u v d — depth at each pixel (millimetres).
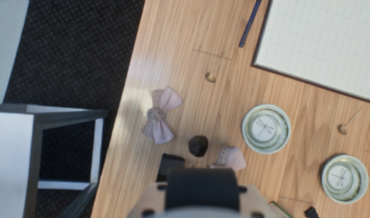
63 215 825
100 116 1123
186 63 438
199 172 116
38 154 567
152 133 422
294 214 465
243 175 452
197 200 104
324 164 473
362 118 484
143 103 428
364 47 470
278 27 447
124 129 424
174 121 435
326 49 460
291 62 451
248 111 453
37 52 1279
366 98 477
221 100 447
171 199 105
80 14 1307
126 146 424
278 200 461
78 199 971
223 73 447
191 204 103
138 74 427
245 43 453
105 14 1324
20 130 524
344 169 469
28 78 1273
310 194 469
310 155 469
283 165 462
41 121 579
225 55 448
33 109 1147
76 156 1303
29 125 527
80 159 1307
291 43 451
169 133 420
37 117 545
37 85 1279
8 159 521
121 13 1335
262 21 457
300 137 467
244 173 452
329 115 474
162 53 433
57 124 656
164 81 433
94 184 1160
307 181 468
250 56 454
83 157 1308
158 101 422
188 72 439
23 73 1270
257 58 443
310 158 469
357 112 480
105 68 1324
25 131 525
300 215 466
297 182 466
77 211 912
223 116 447
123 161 424
